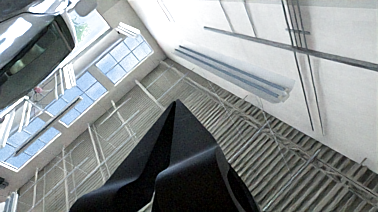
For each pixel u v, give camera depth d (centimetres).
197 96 842.2
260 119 634.1
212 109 758.3
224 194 5.3
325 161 480.0
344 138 423.1
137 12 984.3
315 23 285.7
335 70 316.9
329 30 276.9
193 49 381.9
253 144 598.1
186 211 5.6
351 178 399.7
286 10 307.9
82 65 940.5
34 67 326.9
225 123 693.9
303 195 459.5
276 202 476.1
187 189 5.7
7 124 763.5
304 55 344.8
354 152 430.8
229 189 5.5
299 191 468.5
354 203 414.5
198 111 790.6
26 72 327.3
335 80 331.2
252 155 575.2
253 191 518.7
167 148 10.3
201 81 896.7
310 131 511.1
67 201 753.0
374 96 296.5
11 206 346.1
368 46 252.4
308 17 287.5
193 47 382.1
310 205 444.1
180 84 950.8
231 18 431.0
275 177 514.3
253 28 396.7
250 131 629.3
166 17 727.2
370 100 306.6
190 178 5.8
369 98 305.4
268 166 539.1
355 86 309.4
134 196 7.5
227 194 5.3
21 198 1000.9
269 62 438.2
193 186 5.6
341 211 413.1
